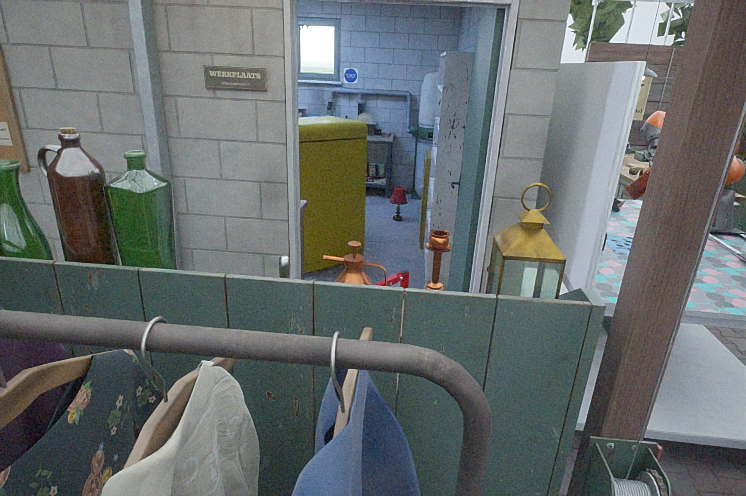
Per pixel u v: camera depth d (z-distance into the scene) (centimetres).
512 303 71.3
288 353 39.2
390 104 674.5
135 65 223.9
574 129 232.0
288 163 235.0
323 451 38.4
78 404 53.1
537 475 82.9
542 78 211.5
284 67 219.0
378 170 699.0
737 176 284.2
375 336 75.3
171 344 39.8
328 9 636.4
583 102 221.6
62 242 77.7
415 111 675.2
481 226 241.1
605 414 78.0
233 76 220.8
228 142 233.7
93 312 78.1
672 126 64.0
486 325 73.0
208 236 253.1
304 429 83.4
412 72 656.6
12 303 78.7
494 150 224.5
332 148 399.7
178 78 224.5
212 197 244.9
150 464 38.3
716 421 230.0
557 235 245.8
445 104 339.7
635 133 631.6
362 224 445.4
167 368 81.0
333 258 78.5
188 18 214.4
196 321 77.1
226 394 55.8
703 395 248.4
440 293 71.7
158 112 224.9
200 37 216.9
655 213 66.8
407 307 73.0
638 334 71.4
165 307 76.6
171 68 223.1
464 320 73.0
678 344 295.0
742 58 57.0
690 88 60.4
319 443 58.4
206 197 245.1
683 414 233.6
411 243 506.2
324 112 685.9
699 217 64.3
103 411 57.5
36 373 47.7
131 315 77.7
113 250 81.4
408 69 655.6
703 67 58.0
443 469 84.2
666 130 65.4
